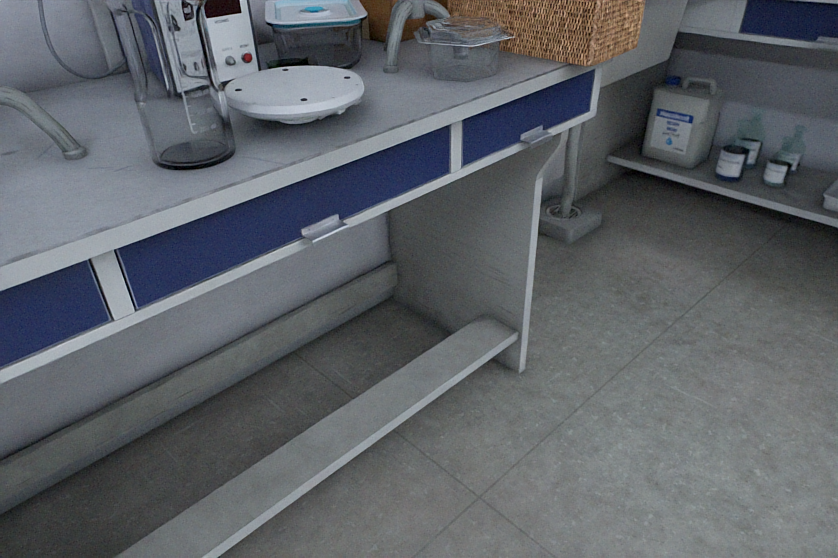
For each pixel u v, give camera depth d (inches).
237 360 55.65
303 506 47.03
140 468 50.55
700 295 67.97
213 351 55.25
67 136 28.41
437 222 58.03
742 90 85.54
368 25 46.23
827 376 57.15
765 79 83.05
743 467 49.00
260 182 27.27
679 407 54.37
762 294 67.81
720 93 80.12
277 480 43.24
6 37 36.42
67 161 28.70
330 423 47.47
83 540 45.39
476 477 48.75
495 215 52.16
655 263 73.52
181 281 27.32
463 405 55.20
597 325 64.12
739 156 77.73
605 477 48.46
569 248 76.92
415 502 47.02
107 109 34.76
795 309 65.47
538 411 54.37
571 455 50.30
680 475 48.48
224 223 27.69
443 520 45.68
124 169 27.80
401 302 68.08
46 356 24.49
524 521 45.45
